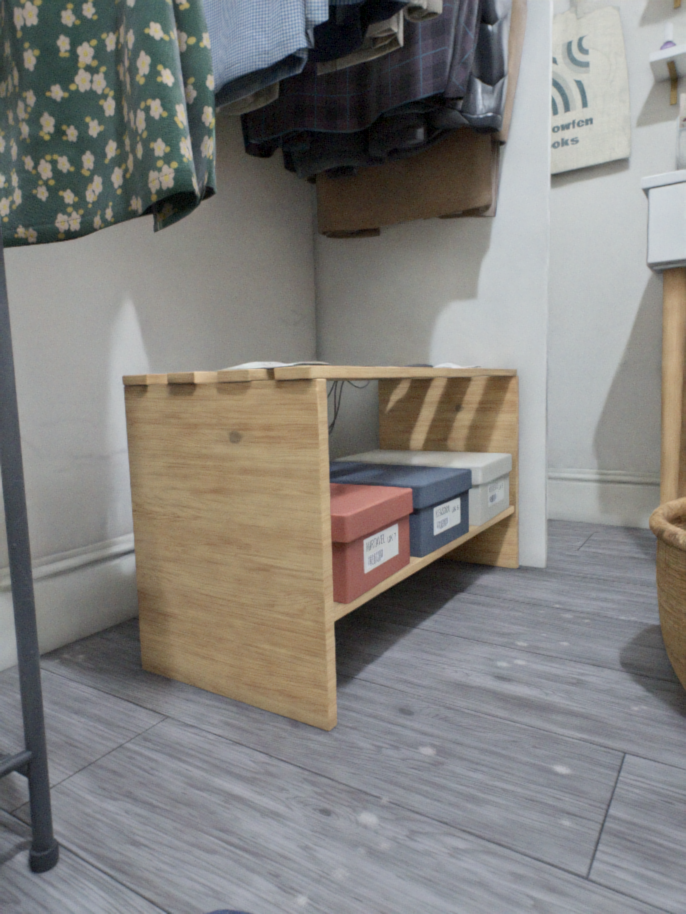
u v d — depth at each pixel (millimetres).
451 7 956
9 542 488
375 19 787
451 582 1215
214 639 792
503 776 619
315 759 656
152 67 485
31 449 930
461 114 1061
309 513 687
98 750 686
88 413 1008
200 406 761
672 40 1412
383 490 867
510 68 1129
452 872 502
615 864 506
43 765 512
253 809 582
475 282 1301
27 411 923
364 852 525
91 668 888
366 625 1012
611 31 1506
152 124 493
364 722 724
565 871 501
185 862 521
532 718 723
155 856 529
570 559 1346
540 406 1256
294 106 1101
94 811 587
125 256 1058
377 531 794
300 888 490
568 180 1620
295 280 1458
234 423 733
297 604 711
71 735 718
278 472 705
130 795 608
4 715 768
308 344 1510
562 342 1671
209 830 557
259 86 796
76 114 571
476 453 1271
